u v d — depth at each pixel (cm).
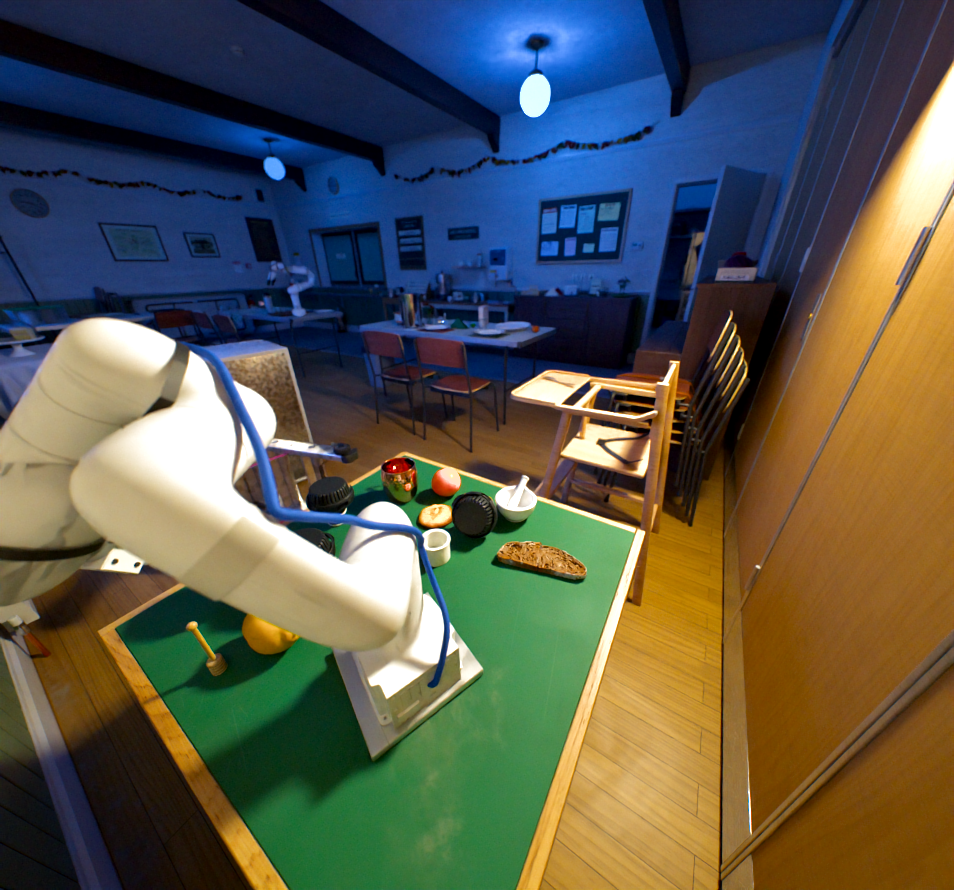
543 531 79.4
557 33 291.8
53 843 71.3
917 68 93.0
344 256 728.1
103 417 28.2
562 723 46.1
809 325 127.3
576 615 60.3
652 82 363.7
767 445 138.8
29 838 65.9
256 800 39.9
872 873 40.5
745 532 135.3
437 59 325.2
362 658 45.4
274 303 788.2
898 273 73.3
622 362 465.1
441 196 536.9
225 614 61.6
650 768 95.4
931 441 50.3
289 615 26.6
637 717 106.2
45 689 116.1
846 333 91.7
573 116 410.3
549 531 79.4
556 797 39.7
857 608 56.3
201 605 63.3
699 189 657.0
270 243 751.6
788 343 151.2
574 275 466.3
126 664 54.0
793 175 276.1
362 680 49.5
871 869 40.7
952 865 32.5
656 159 386.1
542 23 279.5
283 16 236.1
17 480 27.3
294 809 39.1
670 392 141.2
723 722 101.3
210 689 50.5
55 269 519.2
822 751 55.1
